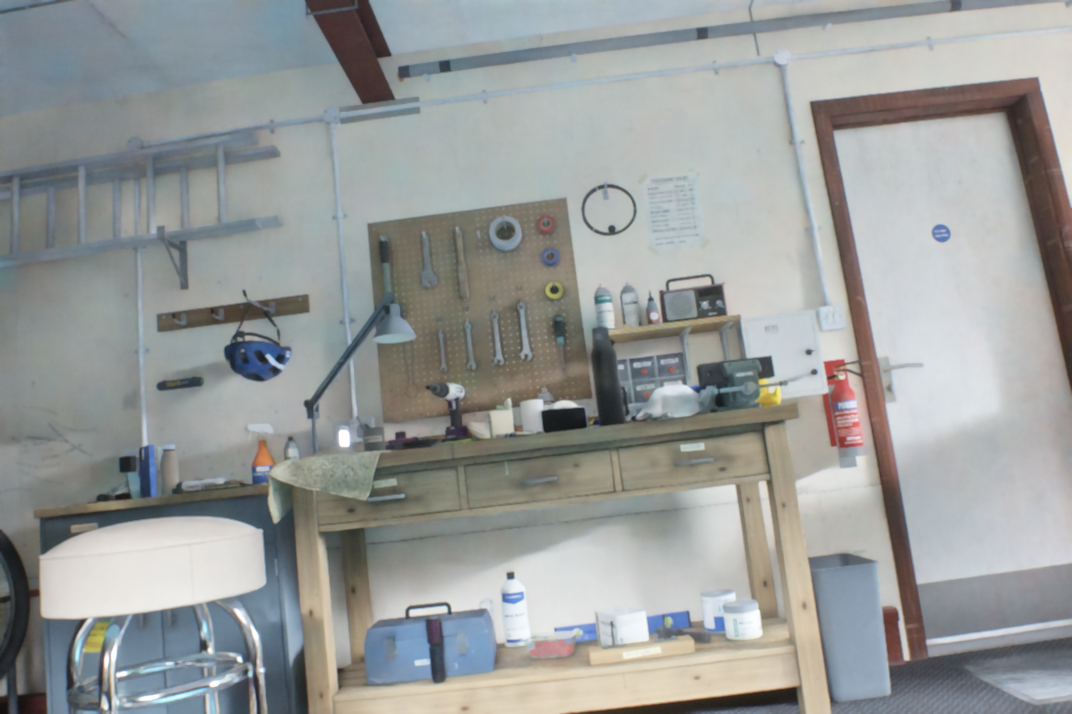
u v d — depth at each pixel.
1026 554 2.635
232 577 1.204
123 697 1.106
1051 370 2.728
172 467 2.504
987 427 2.709
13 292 2.864
